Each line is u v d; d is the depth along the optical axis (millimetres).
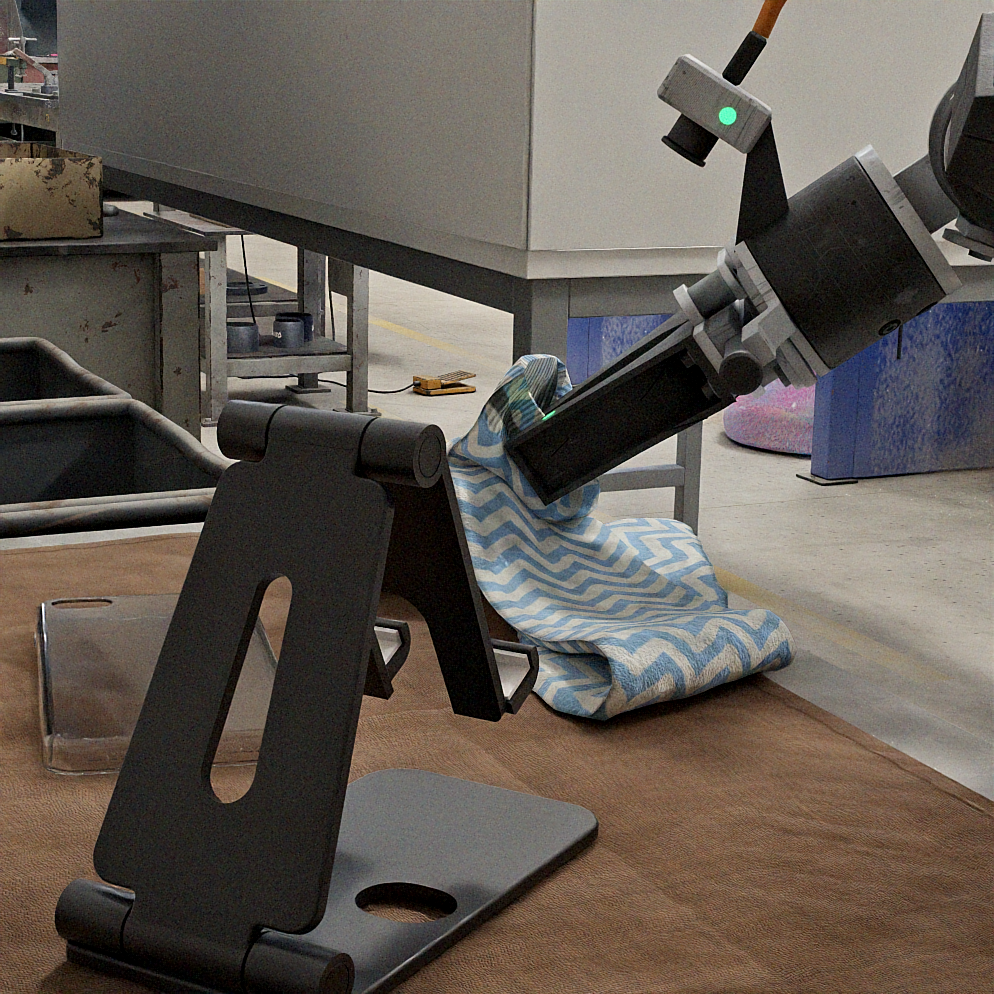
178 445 1341
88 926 406
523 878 451
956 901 454
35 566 720
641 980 412
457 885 446
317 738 394
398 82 2041
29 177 1828
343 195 2211
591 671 588
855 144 1919
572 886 457
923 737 566
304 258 6038
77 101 3342
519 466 685
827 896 454
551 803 495
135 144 3015
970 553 4347
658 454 5317
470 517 668
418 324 7611
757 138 643
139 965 404
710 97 641
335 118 2217
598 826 492
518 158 1795
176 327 1871
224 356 5559
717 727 566
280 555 409
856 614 3862
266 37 2414
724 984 410
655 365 667
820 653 3610
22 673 599
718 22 1830
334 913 430
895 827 496
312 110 2283
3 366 1749
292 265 9457
